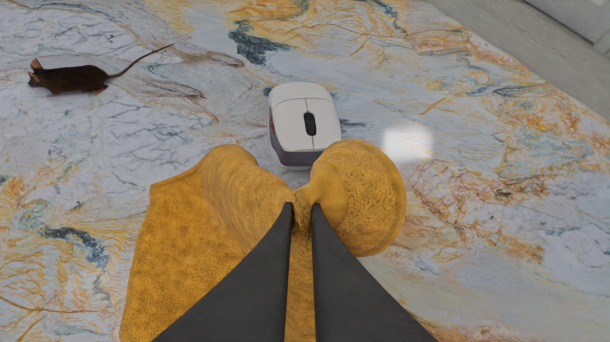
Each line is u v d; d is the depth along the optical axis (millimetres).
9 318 317
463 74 492
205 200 366
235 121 424
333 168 176
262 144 415
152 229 345
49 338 314
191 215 364
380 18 521
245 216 216
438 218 398
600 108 1702
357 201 176
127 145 398
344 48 490
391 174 190
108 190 374
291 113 333
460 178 422
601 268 393
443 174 422
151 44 460
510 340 351
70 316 322
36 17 460
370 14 523
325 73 468
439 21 531
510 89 489
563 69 1787
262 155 409
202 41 470
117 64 442
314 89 359
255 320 85
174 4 493
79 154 388
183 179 383
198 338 78
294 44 484
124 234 357
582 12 1824
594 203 426
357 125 439
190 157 399
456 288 368
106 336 319
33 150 384
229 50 468
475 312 359
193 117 421
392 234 204
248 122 426
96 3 479
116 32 462
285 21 500
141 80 435
